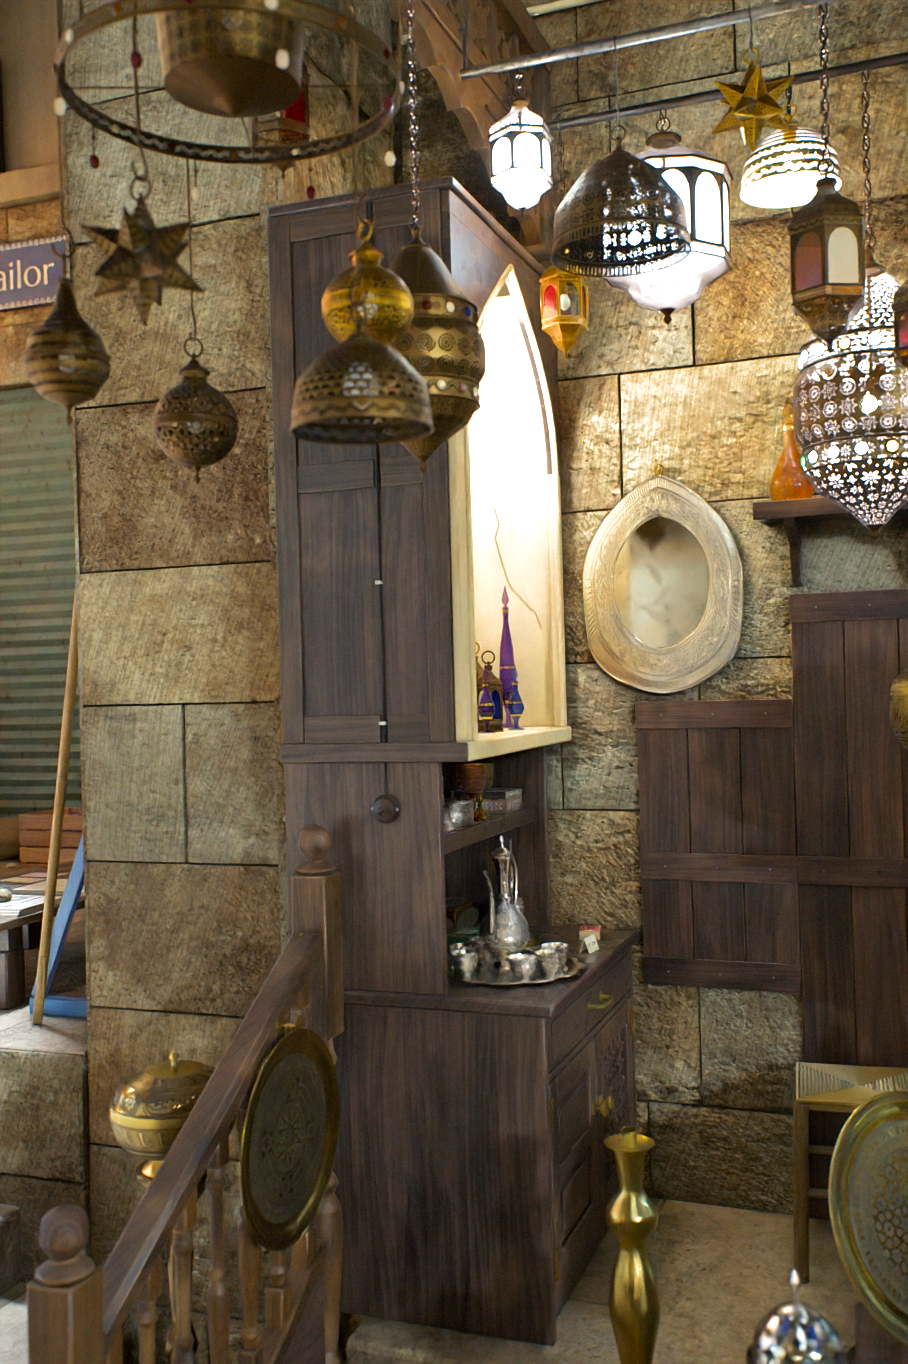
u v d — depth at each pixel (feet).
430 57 8.853
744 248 10.756
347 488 9.086
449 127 11.683
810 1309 6.018
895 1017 10.293
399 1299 9.004
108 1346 6.506
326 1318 8.876
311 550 9.211
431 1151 8.913
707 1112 10.870
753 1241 10.126
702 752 10.816
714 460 10.819
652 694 11.009
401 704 8.972
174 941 10.028
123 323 10.180
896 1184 7.057
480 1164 8.786
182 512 9.978
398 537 8.971
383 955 9.032
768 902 10.634
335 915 8.952
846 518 10.378
